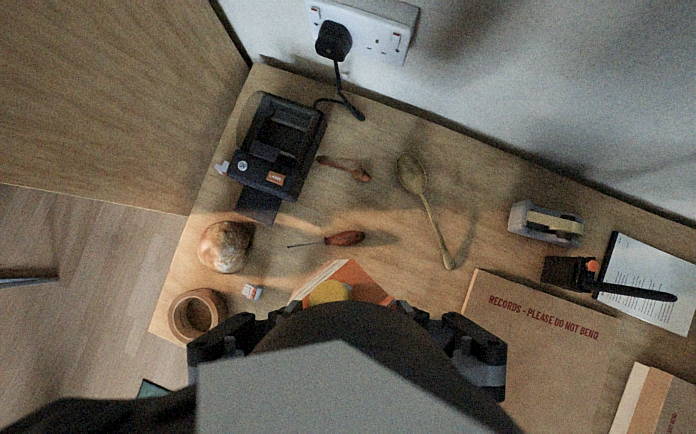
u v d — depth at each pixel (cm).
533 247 62.7
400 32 38.7
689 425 53.1
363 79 62.2
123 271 150.6
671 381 53.6
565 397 59.2
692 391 53.5
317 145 61.6
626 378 60.9
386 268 62.2
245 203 59.5
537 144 60.5
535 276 62.3
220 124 67.5
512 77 44.8
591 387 59.4
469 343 14.0
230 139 63.9
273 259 62.2
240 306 61.5
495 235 62.8
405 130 64.2
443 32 41.4
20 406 145.8
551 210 59.8
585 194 63.6
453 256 62.5
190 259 62.1
